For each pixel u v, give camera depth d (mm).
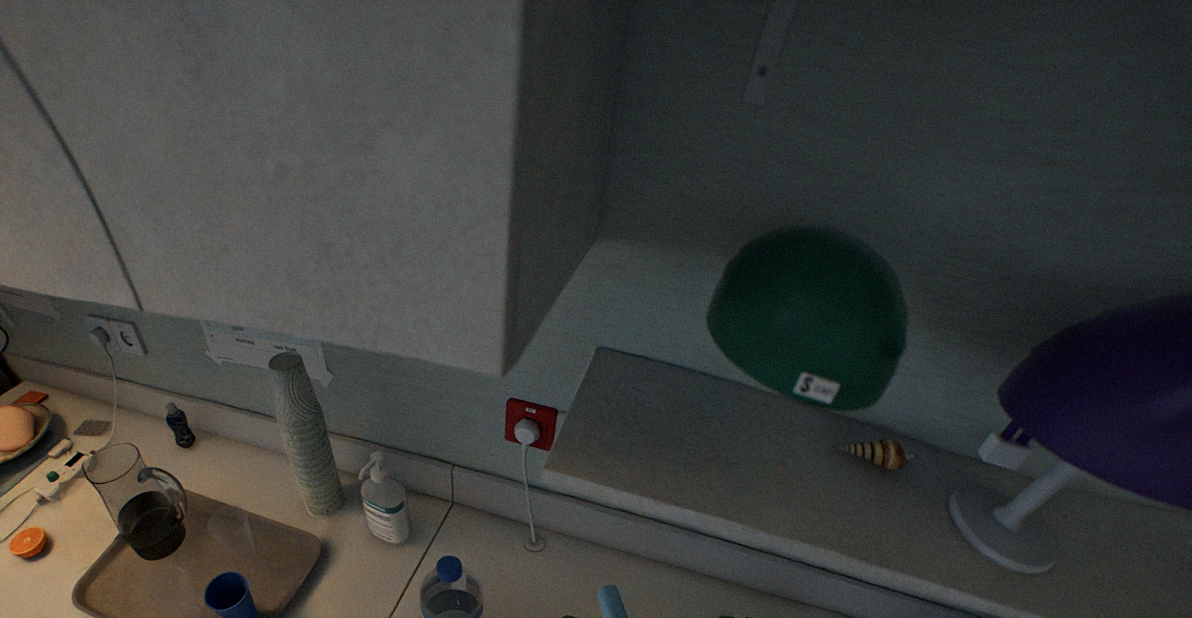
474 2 227
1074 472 464
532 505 994
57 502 1002
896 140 440
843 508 558
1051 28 373
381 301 386
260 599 888
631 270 640
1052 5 367
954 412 613
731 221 555
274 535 979
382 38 249
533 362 791
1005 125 411
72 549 925
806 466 599
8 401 1223
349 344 427
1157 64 376
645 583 965
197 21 267
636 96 488
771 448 615
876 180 469
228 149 321
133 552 929
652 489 556
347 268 372
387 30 245
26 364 1222
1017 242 463
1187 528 579
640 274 640
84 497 1015
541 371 799
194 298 437
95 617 812
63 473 1018
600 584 958
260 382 1011
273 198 343
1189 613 488
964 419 613
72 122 339
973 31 382
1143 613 484
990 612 494
